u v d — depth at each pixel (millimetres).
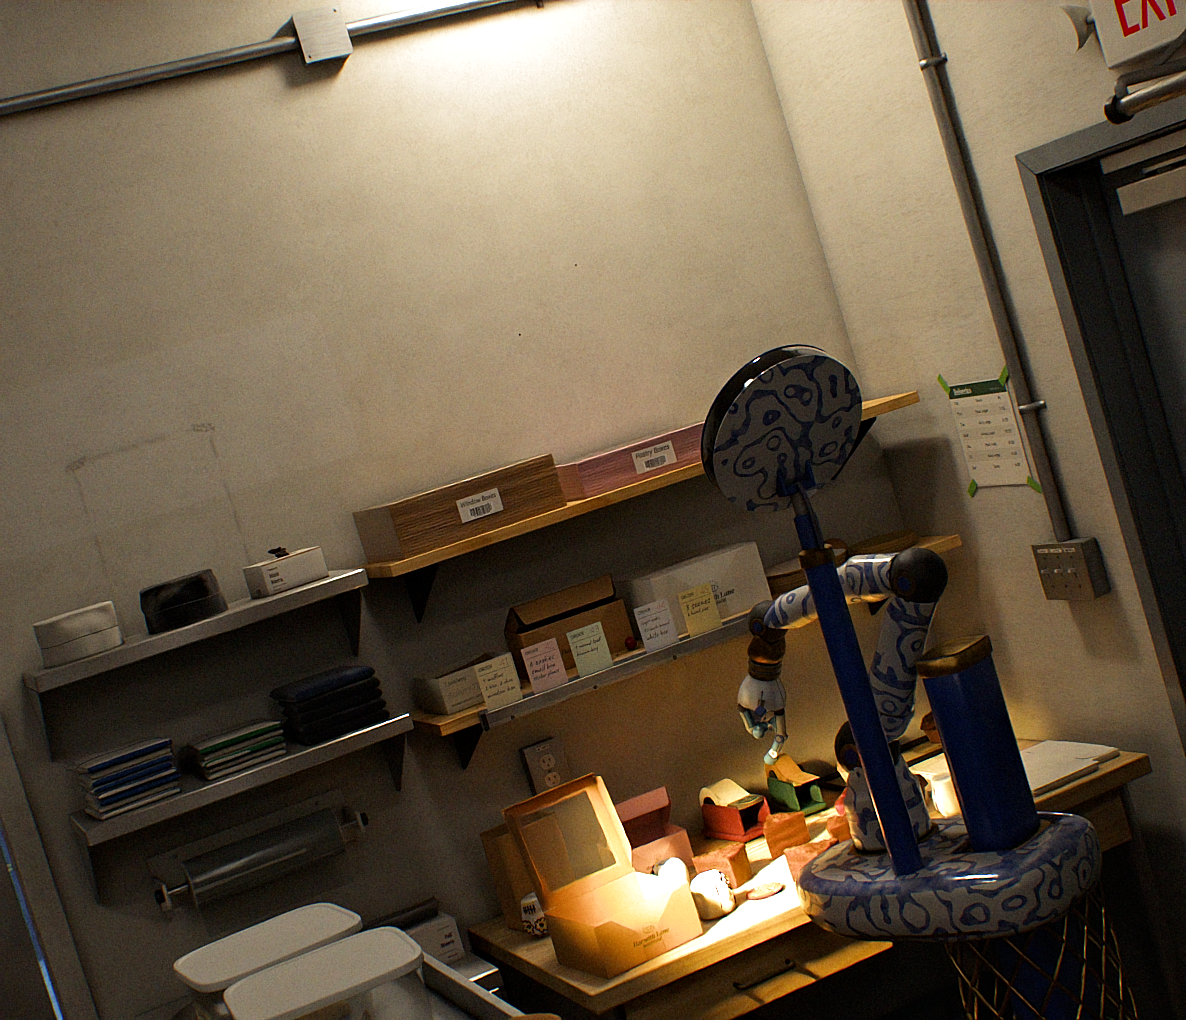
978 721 3120
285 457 3921
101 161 3816
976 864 3068
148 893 3785
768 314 4327
